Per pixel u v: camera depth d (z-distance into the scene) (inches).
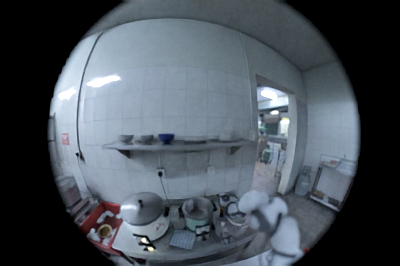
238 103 35.88
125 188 27.88
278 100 163.18
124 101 25.76
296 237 4.98
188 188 34.14
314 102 46.26
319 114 43.36
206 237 18.44
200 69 31.08
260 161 132.61
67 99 15.66
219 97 33.79
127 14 14.14
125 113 26.33
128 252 9.49
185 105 31.26
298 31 18.02
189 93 31.14
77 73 15.76
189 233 19.48
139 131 28.25
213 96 33.23
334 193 23.37
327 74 28.05
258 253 18.86
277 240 6.35
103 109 23.56
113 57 21.42
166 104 29.69
